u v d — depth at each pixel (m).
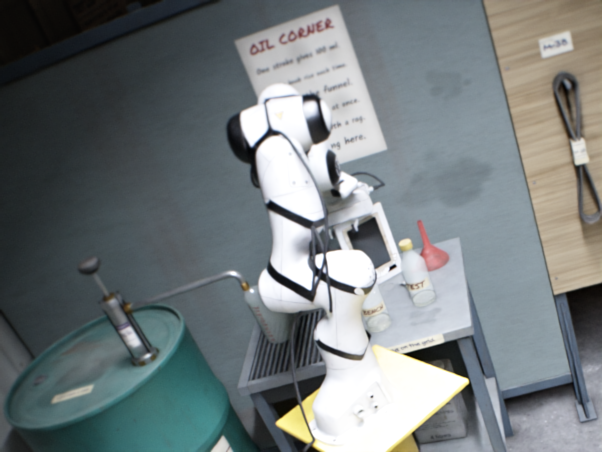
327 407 1.753
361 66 2.131
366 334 1.775
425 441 2.548
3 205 2.348
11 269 2.489
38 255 2.462
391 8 2.036
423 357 2.759
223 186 2.341
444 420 2.479
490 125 2.246
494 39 2.072
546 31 2.061
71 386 2.201
